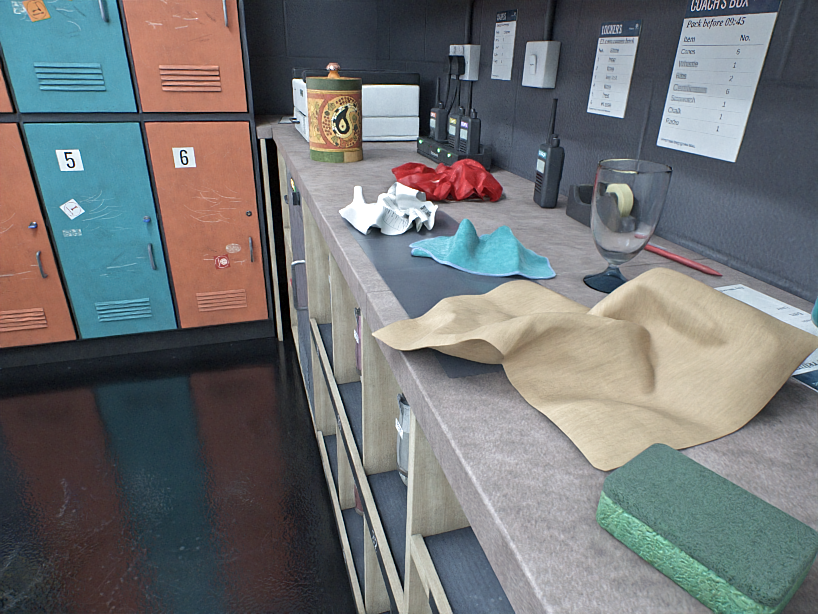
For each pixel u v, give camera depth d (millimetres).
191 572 1287
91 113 1785
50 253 1910
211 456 1656
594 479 353
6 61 1645
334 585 1265
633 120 884
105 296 2030
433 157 1396
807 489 350
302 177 1182
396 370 518
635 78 869
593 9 950
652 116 842
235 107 1888
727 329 444
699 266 709
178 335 2233
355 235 812
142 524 1413
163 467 1607
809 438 398
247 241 2102
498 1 1274
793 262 648
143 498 1495
